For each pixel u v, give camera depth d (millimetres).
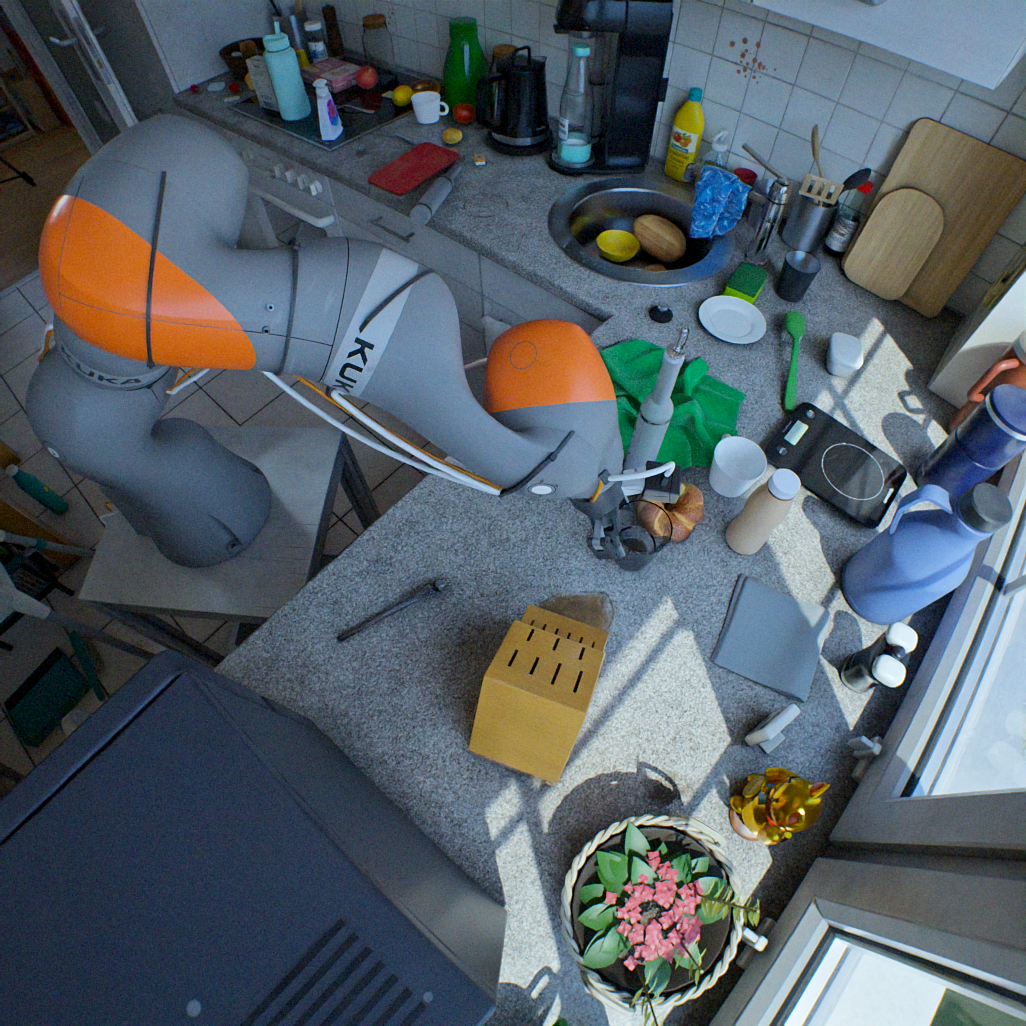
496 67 1293
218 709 401
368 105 1605
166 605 954
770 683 781
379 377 475
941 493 650
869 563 778
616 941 537
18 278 2560
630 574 867
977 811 443
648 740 751
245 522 991
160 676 408
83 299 358
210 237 402
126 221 359
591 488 632
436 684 786
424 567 870
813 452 956
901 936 429
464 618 833
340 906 338
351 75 1652
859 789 677
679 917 585
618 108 1250
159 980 310
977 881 386
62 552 1610
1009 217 978
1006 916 341
